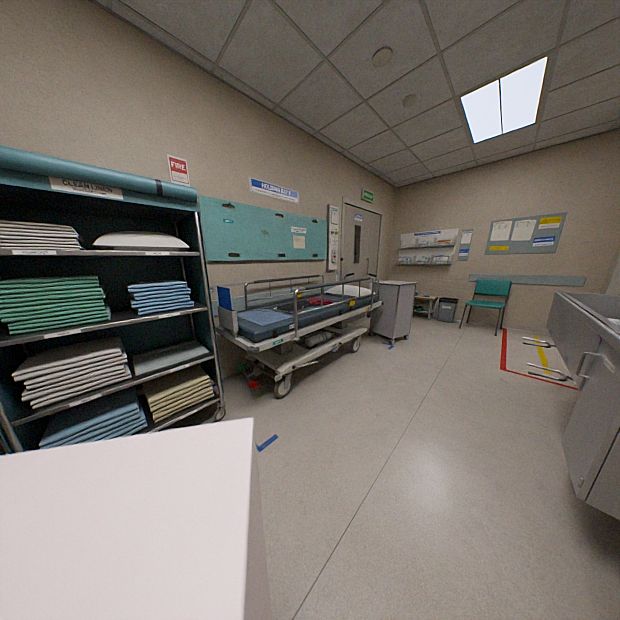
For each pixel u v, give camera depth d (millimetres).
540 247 2922
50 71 1064
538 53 1460
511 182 3012
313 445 1299
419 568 774
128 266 1374
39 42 1027
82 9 1102
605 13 1226
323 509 964
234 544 225
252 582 254
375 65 1503
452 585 732
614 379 689
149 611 183
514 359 2330
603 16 1242
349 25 1261
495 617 666
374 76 1615
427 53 1443
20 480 298
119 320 1039
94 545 227
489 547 826
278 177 2147
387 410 1586
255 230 2022
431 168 3293
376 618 668
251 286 2137
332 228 2852
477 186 3284
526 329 3180
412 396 1741
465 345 2729
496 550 817
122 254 980
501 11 1205
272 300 2338
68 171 782
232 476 297
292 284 2551
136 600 189
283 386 1734
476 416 1508
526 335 3028
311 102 1867
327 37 1326
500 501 981
